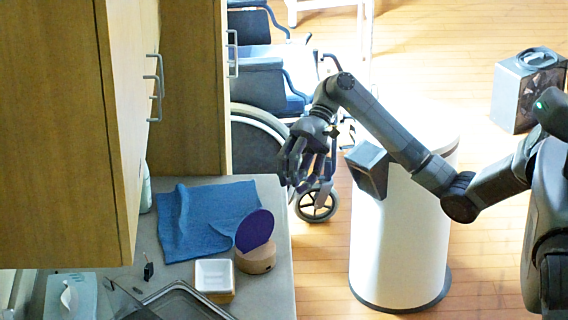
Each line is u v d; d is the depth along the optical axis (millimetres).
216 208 2783
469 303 3813
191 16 2648
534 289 2185
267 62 3738
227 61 3170
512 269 3968
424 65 5251
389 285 3707
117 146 1746
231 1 4149
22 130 1719
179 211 2755
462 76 5163
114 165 1767
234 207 2785
